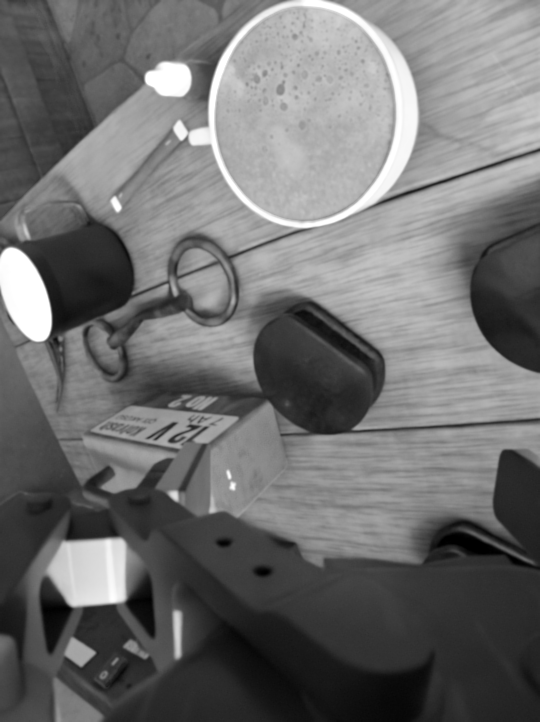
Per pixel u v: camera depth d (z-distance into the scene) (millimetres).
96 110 1529
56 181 432
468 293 259
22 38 1359
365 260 288
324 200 216
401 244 270
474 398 282
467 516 318
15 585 58
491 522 308
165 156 338
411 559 365
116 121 357
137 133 350
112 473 388
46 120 1394
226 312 356
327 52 184
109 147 373
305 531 425
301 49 190
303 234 305
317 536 419
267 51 199
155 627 79
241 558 60
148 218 380
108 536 83
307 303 318
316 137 204
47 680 51
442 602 59
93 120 1555
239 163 233
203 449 123
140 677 441
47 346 527
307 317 319
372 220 275
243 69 209
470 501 312
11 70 1309
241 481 348
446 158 236
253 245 333
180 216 359
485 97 212
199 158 327
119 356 463
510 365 260
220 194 330
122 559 83
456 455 305
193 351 413
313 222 223
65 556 80
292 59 194
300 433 383
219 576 56
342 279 303
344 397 295
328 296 314
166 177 351
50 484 1304
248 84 211
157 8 1230
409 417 315
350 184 205
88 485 366
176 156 338
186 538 65
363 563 72
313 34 184
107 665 459
